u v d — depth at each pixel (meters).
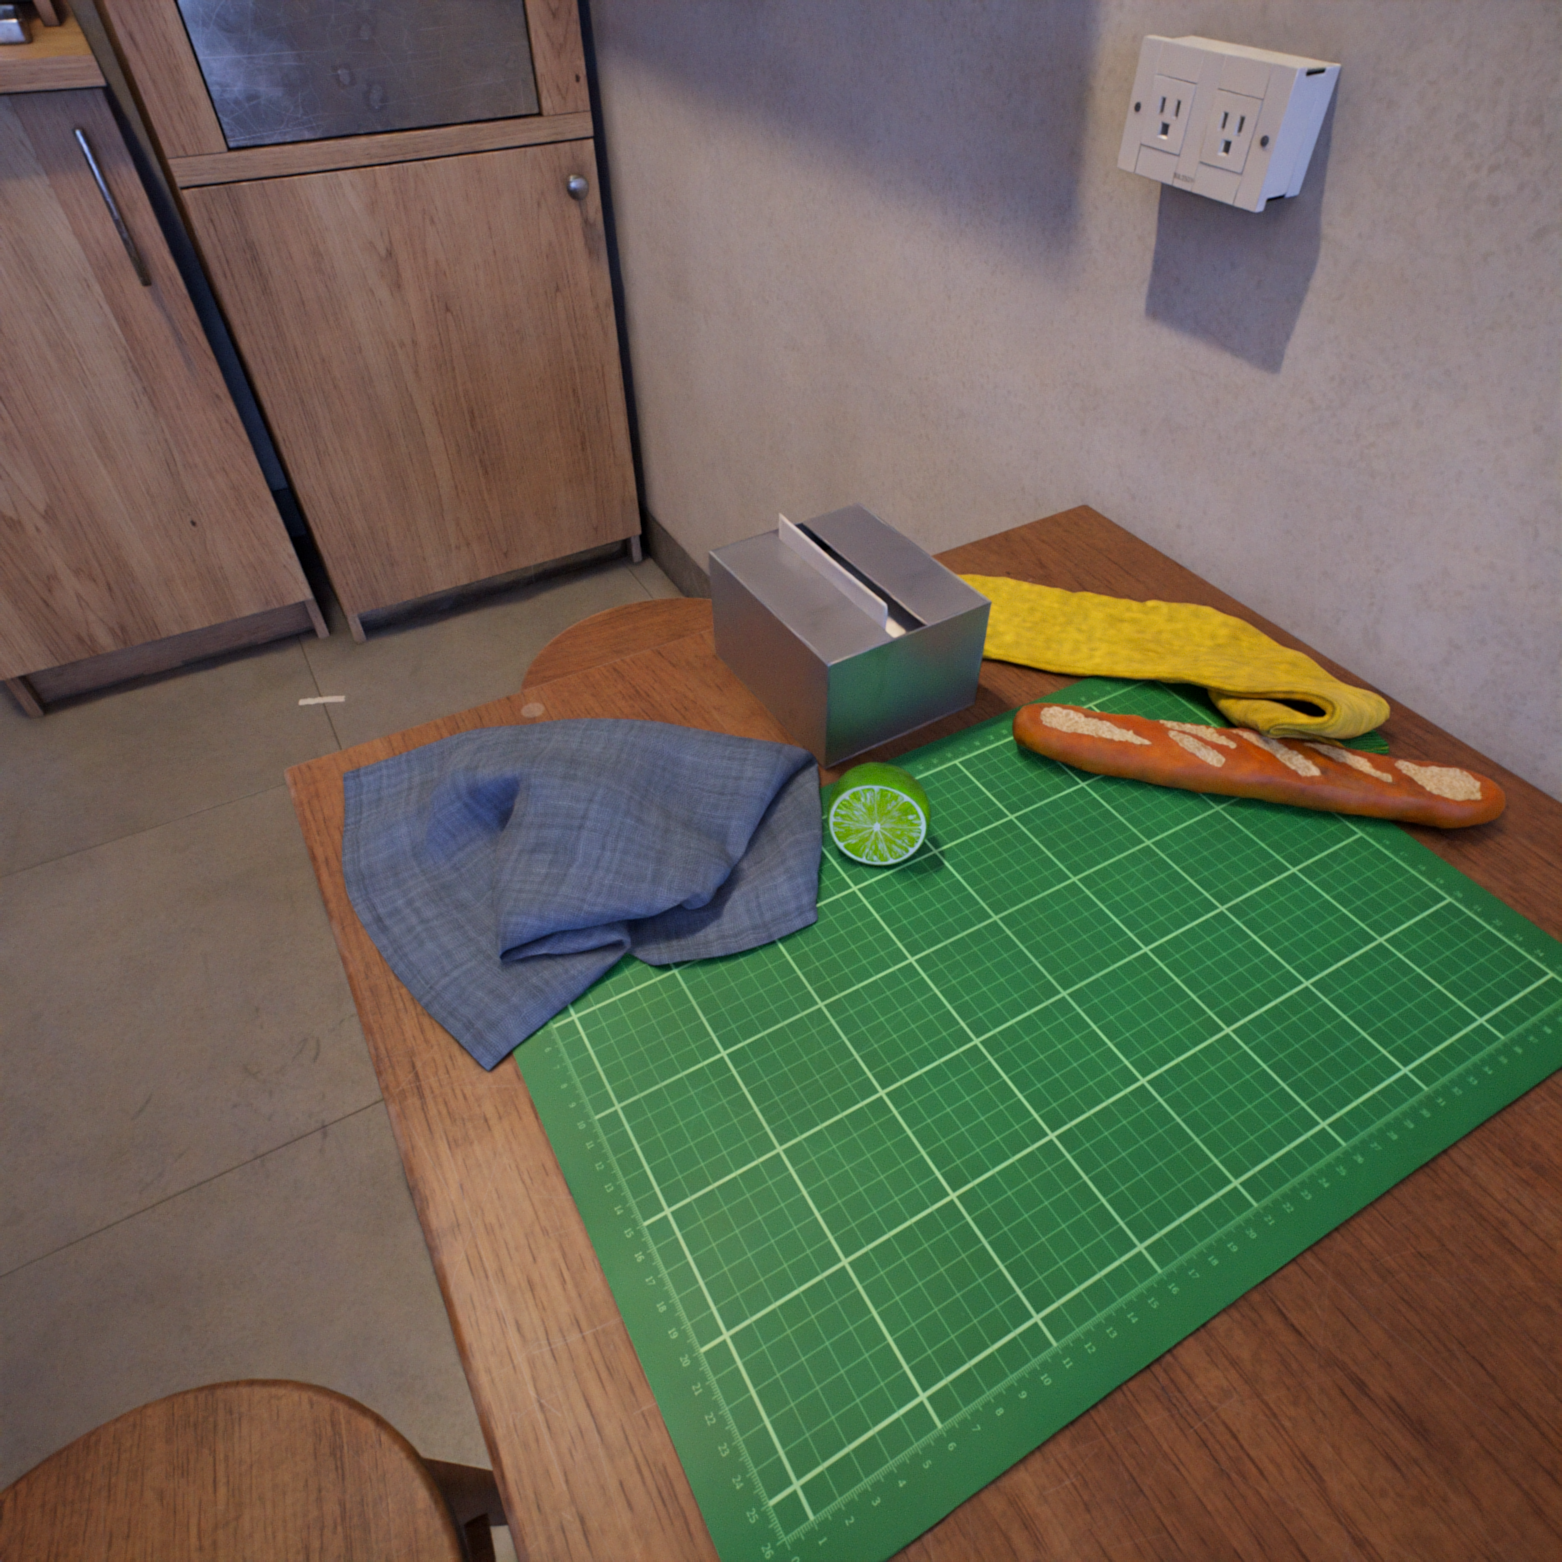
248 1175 1.105
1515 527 0.588
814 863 0.504
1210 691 0.600
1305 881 0.507
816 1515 0.324
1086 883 0.507
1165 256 0.727
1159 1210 0.391
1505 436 0.577
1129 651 0.633
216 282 1.365
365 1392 0.957
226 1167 1.111
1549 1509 0.329
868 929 0.487
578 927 0.463
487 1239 0.387
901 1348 0.357
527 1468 0.335
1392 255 0.595
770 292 1.228
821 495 1.295
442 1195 0.399
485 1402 0.349
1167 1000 0.458
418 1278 1.027
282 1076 1.188
